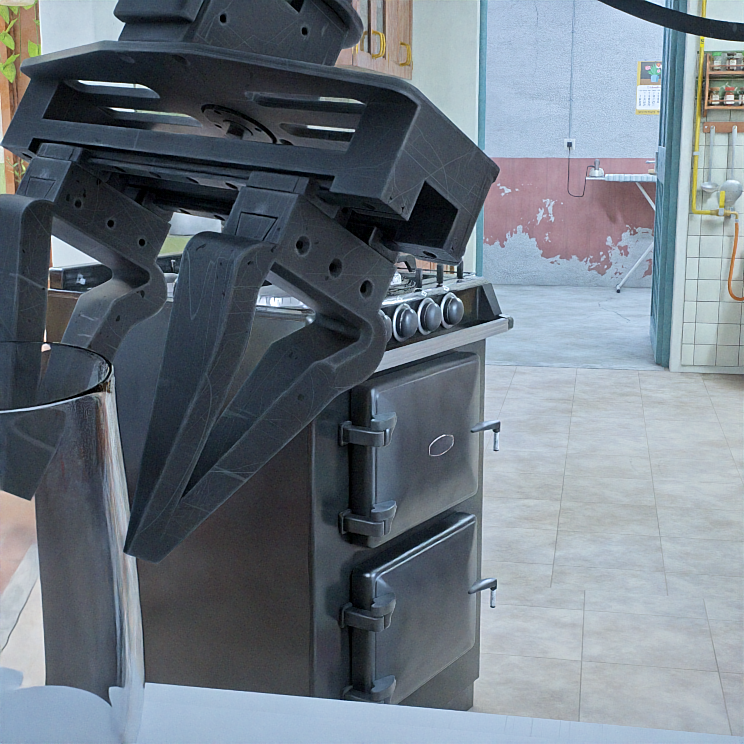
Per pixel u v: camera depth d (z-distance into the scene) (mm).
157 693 835
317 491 1955
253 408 286
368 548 2109
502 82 9227
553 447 4646
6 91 4947
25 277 316
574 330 7337
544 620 3013
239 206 274
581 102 9147
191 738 767
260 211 269
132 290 343
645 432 4875
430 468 2134
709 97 5800
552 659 2792
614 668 2745
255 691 2089
